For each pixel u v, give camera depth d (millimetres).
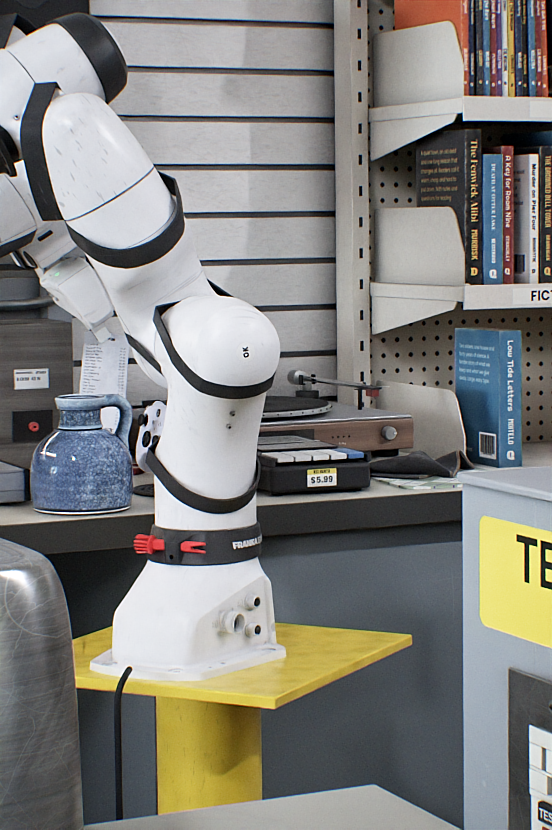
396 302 3284
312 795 1271
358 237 3342
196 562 2179
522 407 3530
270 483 2643
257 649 2212
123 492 2523
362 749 2700
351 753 2694
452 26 3115
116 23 3218
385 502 2648
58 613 998
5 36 2236
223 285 3329
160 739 2244
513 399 3175
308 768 2669
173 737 2223
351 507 2628
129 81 3234
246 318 2118
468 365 3243
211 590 2164
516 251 3206
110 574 2714
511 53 3133
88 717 2821
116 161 2122
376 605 2692
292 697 2066
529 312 3522
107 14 3211
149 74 3247
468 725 884
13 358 2962
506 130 3475
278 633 2346
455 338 3276
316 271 3397
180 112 3274
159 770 2252
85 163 2114
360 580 2680
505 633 852
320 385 3416
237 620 2173
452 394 3171
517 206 3196
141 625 2145
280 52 3339
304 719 2661
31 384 2974
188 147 3285
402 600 2708
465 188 3110
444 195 3169
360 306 3354
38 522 2454
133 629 2149
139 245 2128
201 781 2214
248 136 3327
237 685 2086
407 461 2806
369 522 2641
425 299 3198
